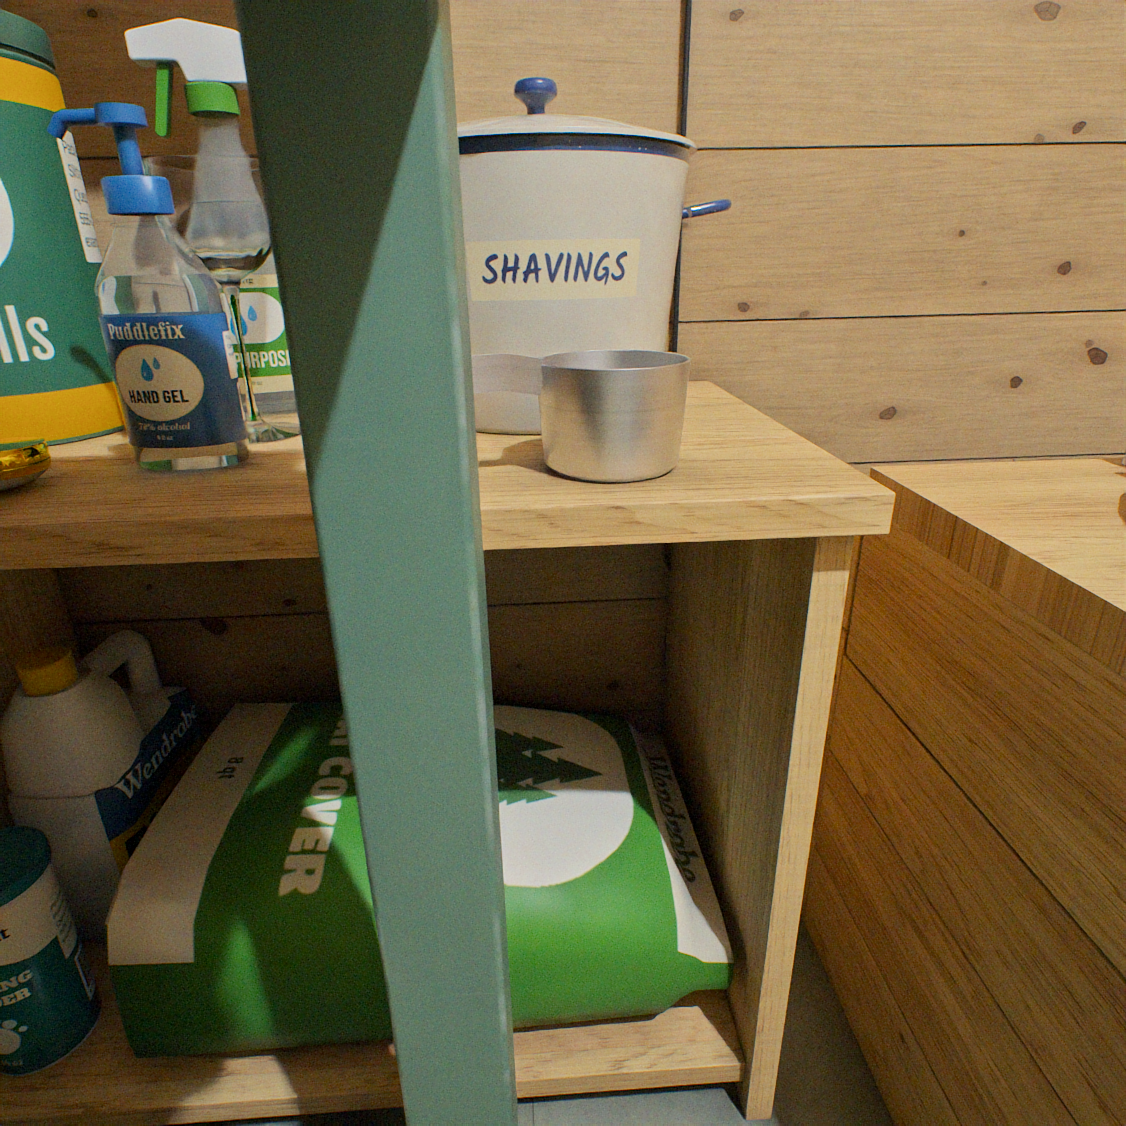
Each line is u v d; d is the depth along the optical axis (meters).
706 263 0.639
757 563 0.467
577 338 0.449
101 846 0.603
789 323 0.662
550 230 0.418
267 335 0.533
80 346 0.479
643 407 0.353
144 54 0.471
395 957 0.266
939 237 0.642
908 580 0.492
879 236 0.639
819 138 0.607
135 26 0.552
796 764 0.425
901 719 0.514
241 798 0.576
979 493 0.473
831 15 0.575
